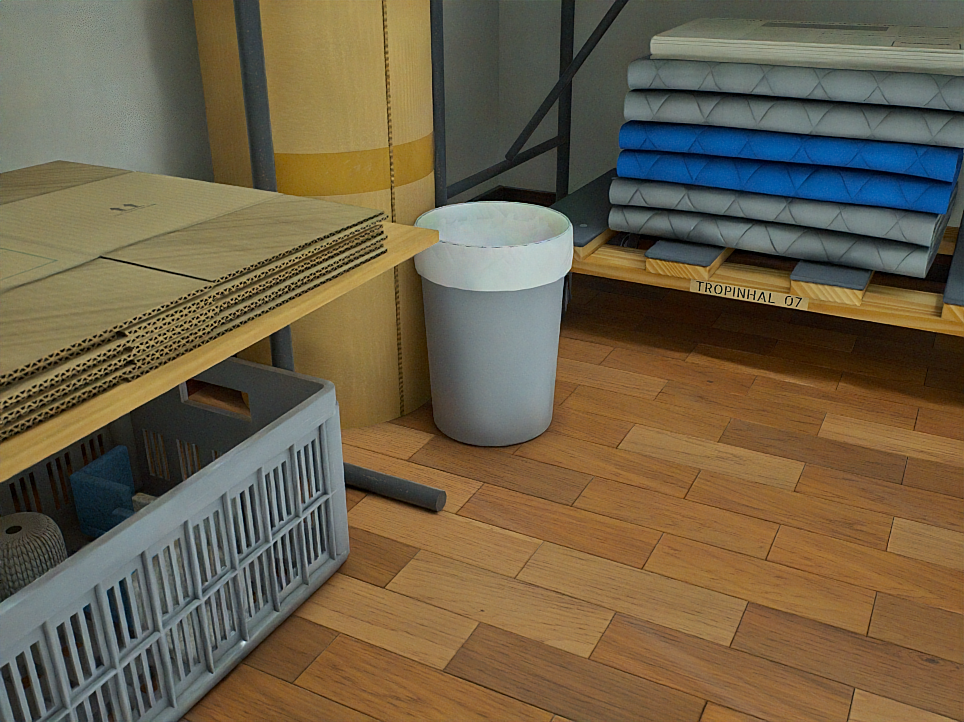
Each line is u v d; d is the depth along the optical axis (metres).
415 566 0.945
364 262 0.792
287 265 0.716
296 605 0.869
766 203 1.287
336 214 0.797
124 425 1.008
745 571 0.937
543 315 1.096
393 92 1.064
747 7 1.663
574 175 1.934
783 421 1.215
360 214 0.798
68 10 1.019
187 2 1.164
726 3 1.677
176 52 1.163
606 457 1.135
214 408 0.955
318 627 0.864
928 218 1.202
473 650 0.836
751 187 1.284
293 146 1.048
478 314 1.072
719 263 1.357
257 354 1.186
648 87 1.300
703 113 1.272
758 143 1.256
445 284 1.064
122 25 1.085
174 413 0.977
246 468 0.765
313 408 0.833
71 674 0.794
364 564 0.948
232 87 1.044
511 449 1.153
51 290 0.623
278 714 0.770
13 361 0.525
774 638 0.850
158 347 0.607
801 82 1.206
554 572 0.936
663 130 1.316
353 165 1.066
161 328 0.605
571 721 0.762
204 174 1.245
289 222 0.773
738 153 1.275
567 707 0.776
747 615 0.878
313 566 0.895
